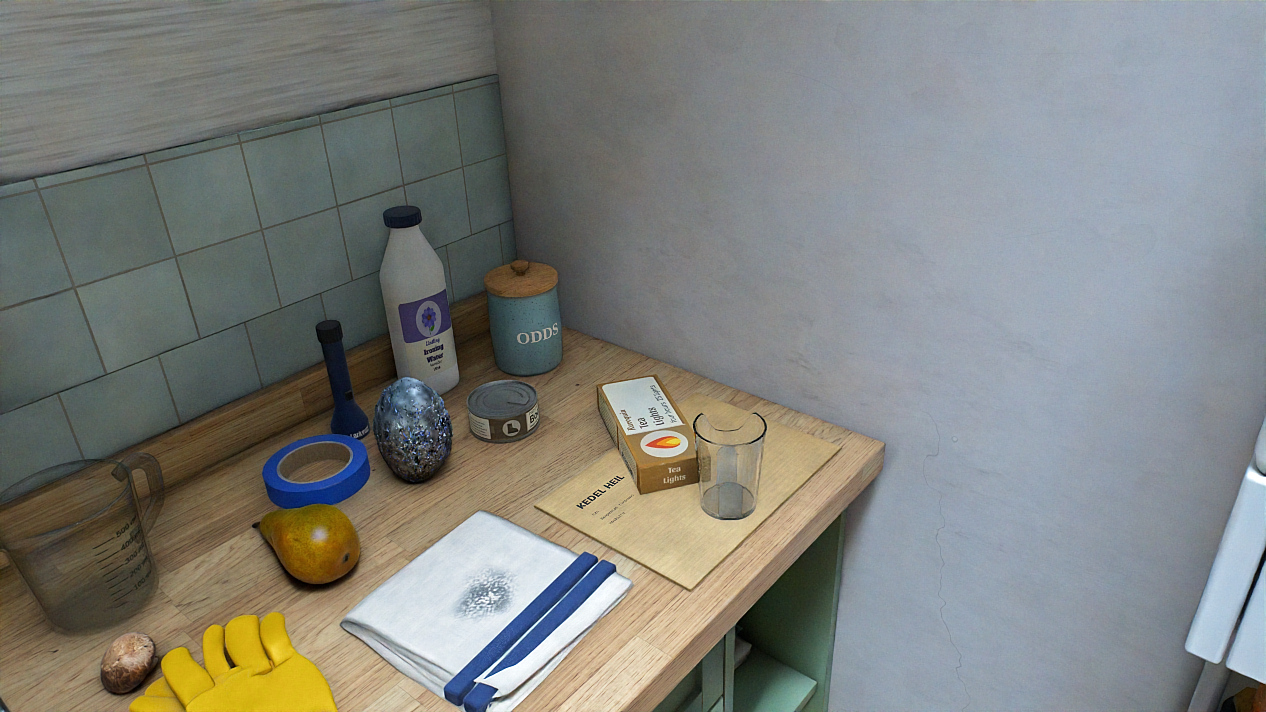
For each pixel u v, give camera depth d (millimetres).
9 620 841
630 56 1081
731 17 972
